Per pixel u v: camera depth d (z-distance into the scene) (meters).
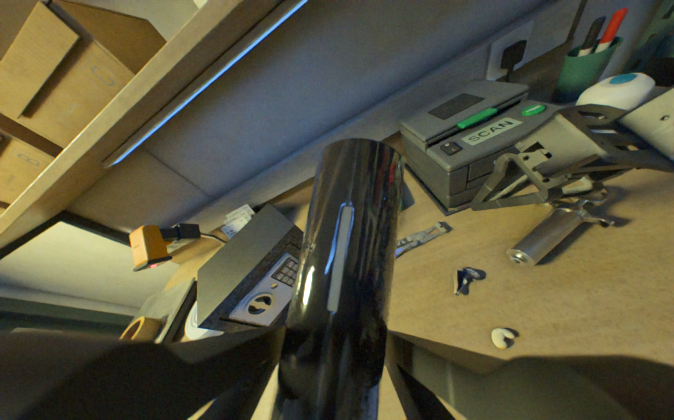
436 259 0.319
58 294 0.970
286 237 0.309
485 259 0.283
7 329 0.852
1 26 0.312
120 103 0.230
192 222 0.642
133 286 1.006
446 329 0.252
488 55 0.387
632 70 0.449
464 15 0.371
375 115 0.450
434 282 0.297
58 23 0.196
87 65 0.225
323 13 0.346
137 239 0.433
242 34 0.258
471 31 0.390
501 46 0.373
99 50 0.217
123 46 0.237
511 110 0.296
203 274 0.354
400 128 0.436
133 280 0.961
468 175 0.301
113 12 0.245
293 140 0.517
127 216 0.645
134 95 0.226
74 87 0.238
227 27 0.209
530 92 0.479
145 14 0.321
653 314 0.183
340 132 0.471
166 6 0.317
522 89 0.288
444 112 0.350
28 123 0.259
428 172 0.376
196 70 0.264
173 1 0.314
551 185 0.127
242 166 0.557
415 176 0.482
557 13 0.352
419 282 0.308
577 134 0.095
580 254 0.236
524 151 0.118
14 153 0.284
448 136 0.356
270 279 0.313
